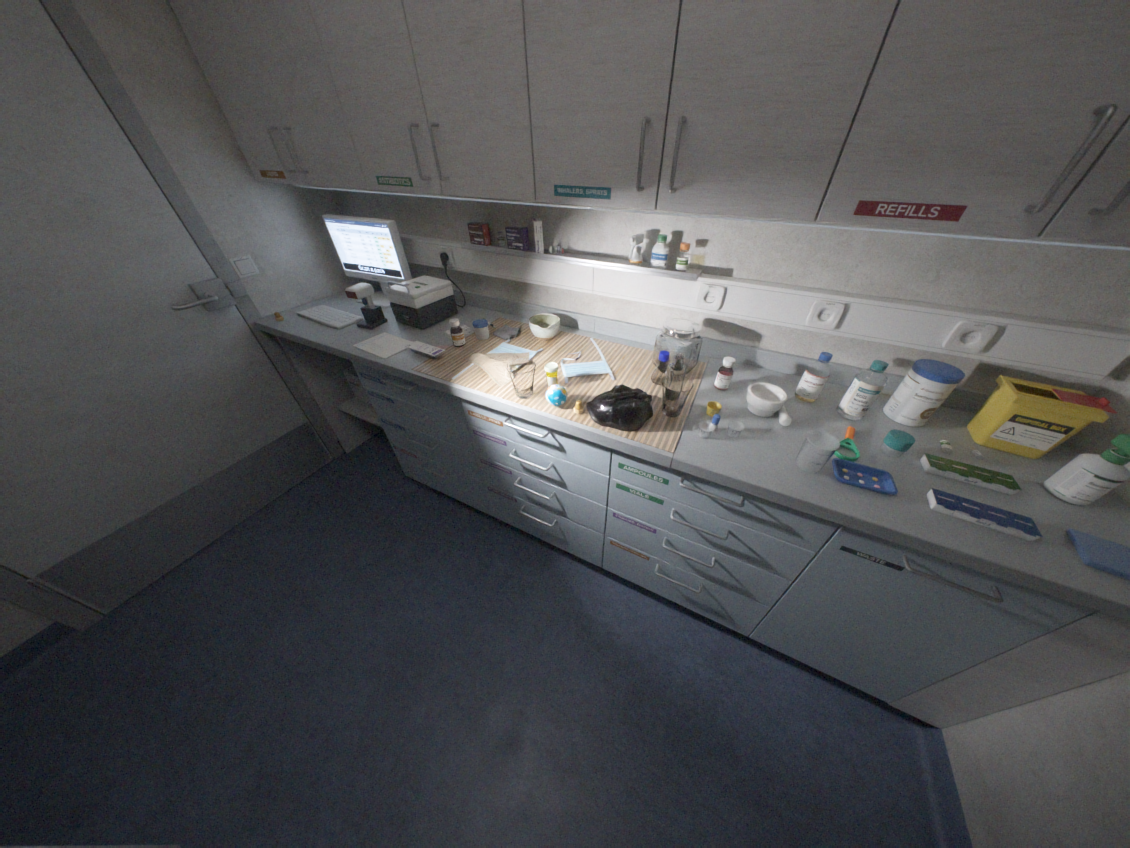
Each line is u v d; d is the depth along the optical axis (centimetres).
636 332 140.3
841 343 112.0
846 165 65.8
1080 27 48.2
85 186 109.6
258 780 104.1
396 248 155.6
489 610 142.7
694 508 100.7
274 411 174.5
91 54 104.5
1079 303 84.6
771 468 86.4
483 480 149.7
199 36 116.1
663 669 126.9
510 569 156.6
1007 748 87.7
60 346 113.4
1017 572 66.2
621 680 124.2
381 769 106.1
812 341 115.5
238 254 147.5
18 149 98.4
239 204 143.5
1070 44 49.2
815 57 60.2
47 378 112.8
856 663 107.1
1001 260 86.4
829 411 105.4
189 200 130.0
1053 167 55.6
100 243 114.9
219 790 102.5
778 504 86.1
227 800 100.9
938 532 72.2
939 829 96.9
